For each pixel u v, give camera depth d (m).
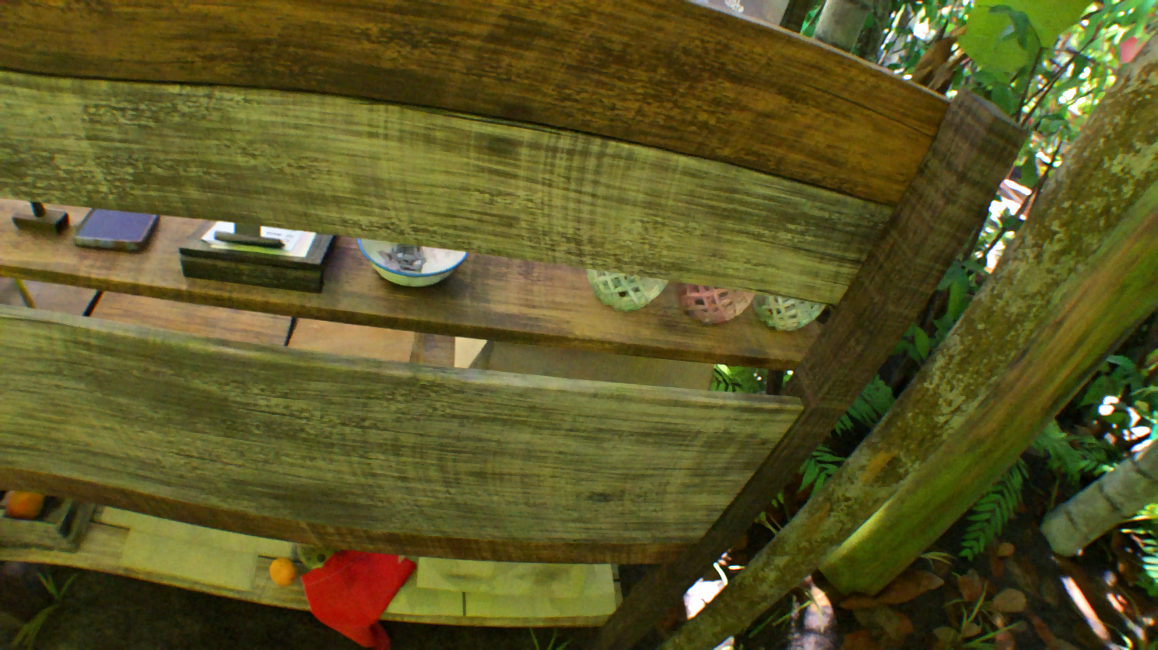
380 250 0.646
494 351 0.873
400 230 0.527
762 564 0.852
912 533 1.261
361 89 0.435
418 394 0.594
